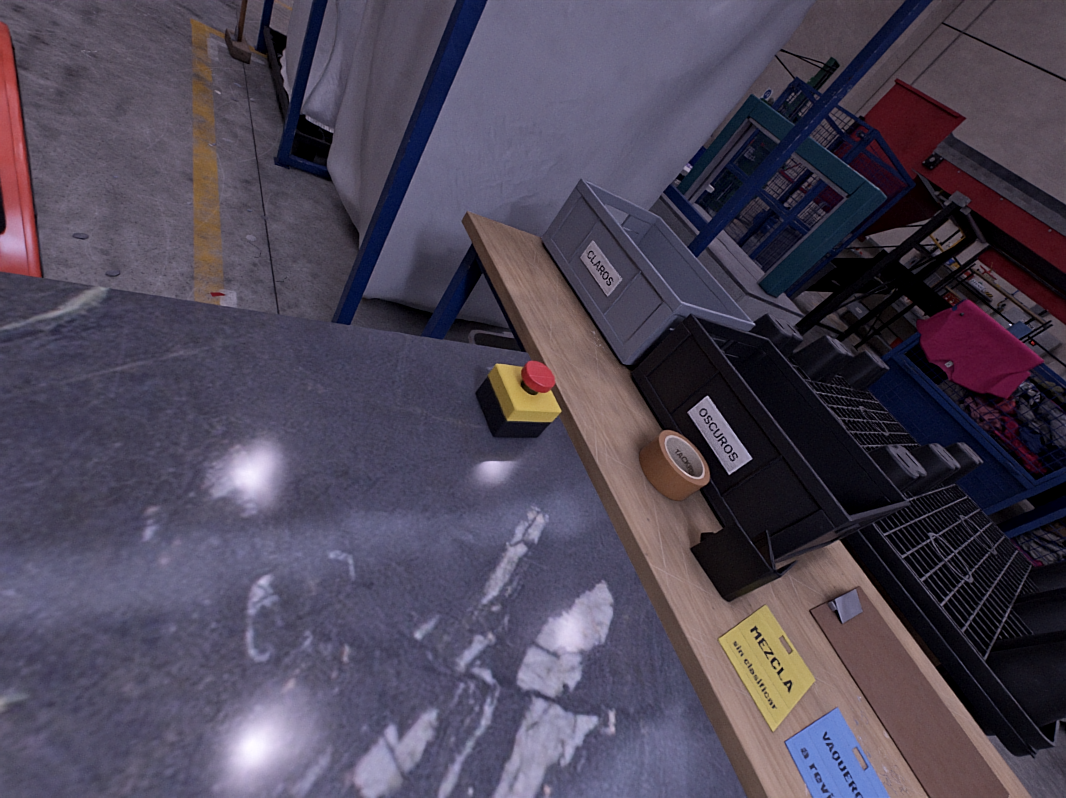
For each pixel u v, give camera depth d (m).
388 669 0.330
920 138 4.497
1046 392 2.989
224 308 0.451
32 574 0.264
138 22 2.238
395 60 1.333
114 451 0.324
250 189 1.891
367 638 0.335
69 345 0.353
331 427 0.430
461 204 1.423
